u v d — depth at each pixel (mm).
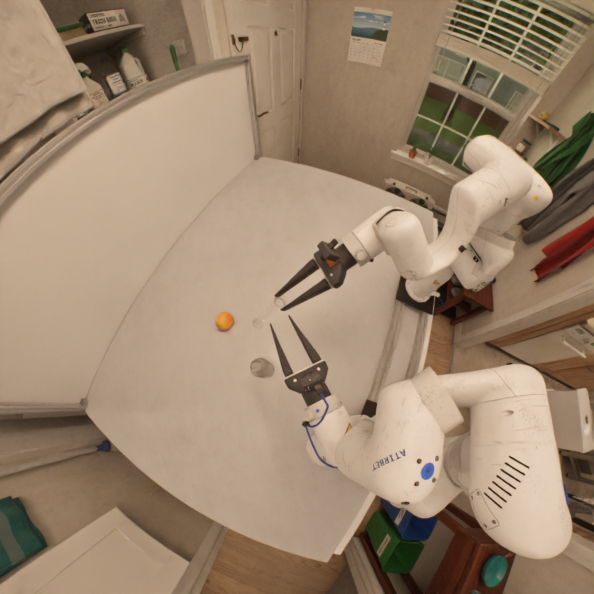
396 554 554
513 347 1084
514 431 85
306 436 575
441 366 1296
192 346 698
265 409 613
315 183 1063
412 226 269
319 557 363
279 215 953
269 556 729
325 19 701
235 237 899
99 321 609
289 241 886
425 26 516
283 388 642
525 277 771
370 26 655
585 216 371
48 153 228
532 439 71
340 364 673
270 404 620
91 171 379
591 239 335
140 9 310
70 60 177
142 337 706
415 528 605
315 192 1028
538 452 62
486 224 359
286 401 624
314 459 334
